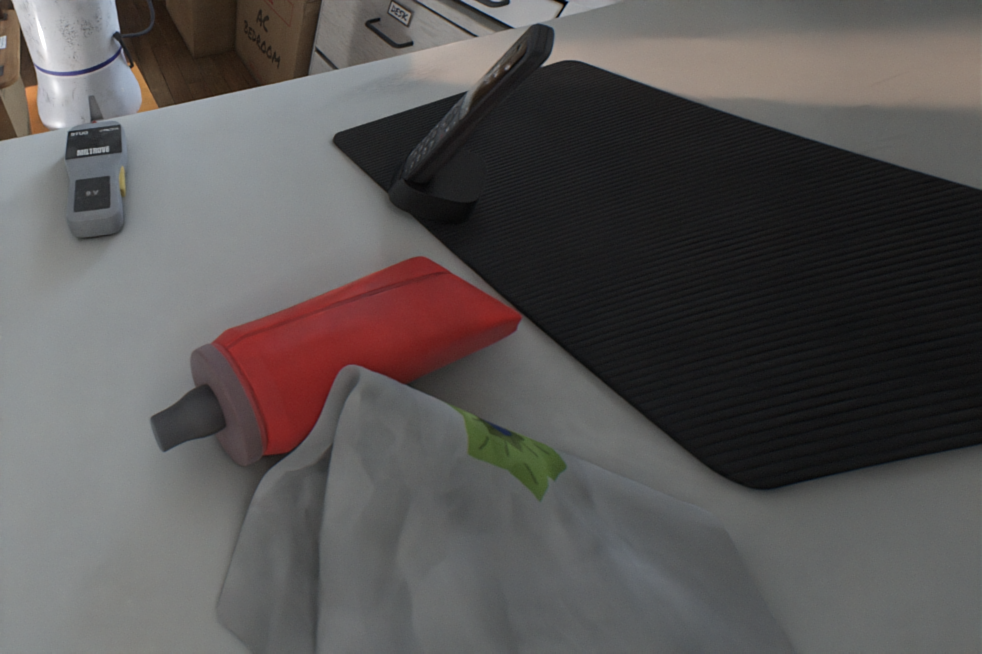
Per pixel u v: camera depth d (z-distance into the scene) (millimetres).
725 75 483
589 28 568
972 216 357
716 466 268
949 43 476
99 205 416
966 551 254
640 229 368
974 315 315
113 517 275
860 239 351
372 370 265
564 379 303
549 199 395
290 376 252
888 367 298
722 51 508
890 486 268
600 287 338
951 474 271
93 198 424
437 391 303
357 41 1188
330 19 1294
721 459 270
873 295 325
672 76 491
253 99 557
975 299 321
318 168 459
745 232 360
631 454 276
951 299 322
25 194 483
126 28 2391
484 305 299
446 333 282
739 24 534
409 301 299
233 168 474
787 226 361
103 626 246
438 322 286
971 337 308
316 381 254
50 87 750
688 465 273
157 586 253
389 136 473
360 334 274
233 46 2073
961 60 460
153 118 554
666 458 275
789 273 337
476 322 289
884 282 330
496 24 822
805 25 518
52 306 380
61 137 548
